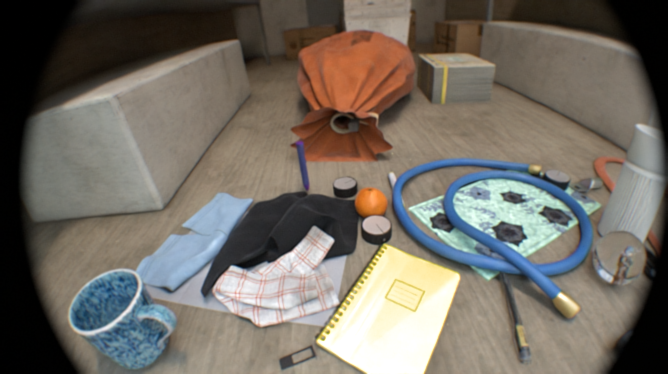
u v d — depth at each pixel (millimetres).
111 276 298
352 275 398
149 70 630
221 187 629
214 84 888
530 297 340
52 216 547
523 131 765
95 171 500
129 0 579
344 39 906
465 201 512
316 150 724
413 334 312
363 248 440
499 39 1127
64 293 386
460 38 1522
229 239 448
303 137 673
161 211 566
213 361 303
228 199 566
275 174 660
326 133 746
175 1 834
